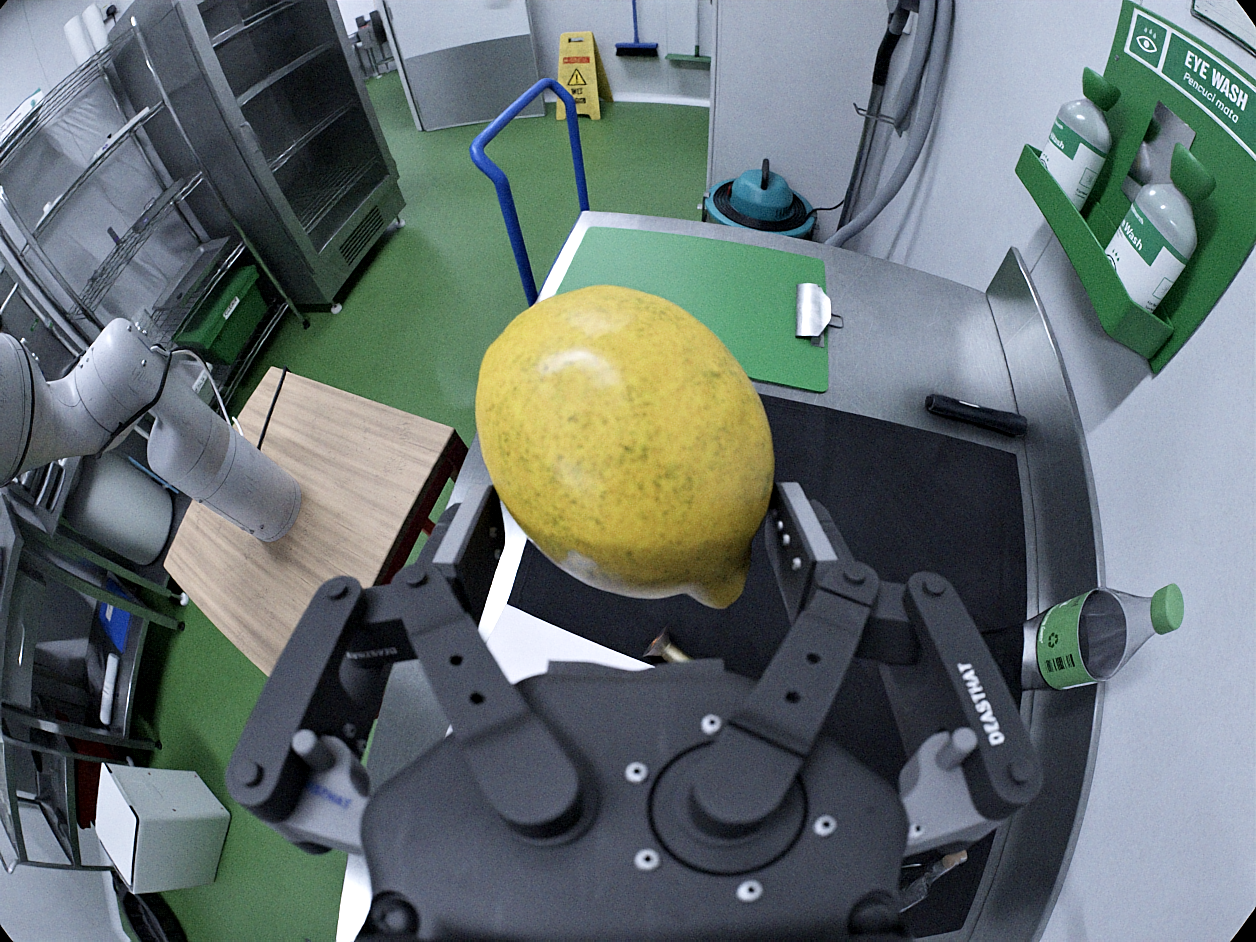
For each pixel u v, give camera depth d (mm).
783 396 493
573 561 118
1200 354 163
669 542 108
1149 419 240
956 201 671
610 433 103
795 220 1323
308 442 547
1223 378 136
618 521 105
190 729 1079
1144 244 177
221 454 372
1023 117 387
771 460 120
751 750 56
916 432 463
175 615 1283
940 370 499
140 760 976
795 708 64
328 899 848
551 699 74
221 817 891
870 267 582
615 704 73
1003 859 242
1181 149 95
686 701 73
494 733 60
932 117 680
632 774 60
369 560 472
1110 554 279
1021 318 460
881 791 54
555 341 110
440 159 2496
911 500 430
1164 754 127
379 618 93
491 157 2421
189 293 1224
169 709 1105
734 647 385
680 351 110
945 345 516
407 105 3204
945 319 536
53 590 856
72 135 489
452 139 2635
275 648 428
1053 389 390
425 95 2480
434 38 2066
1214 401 150
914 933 229
